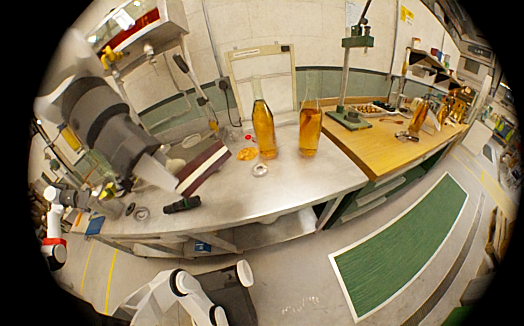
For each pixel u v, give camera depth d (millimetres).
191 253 757
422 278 411
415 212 844
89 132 57
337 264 743
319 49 581
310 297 605
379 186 499
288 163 429
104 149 73
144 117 581
